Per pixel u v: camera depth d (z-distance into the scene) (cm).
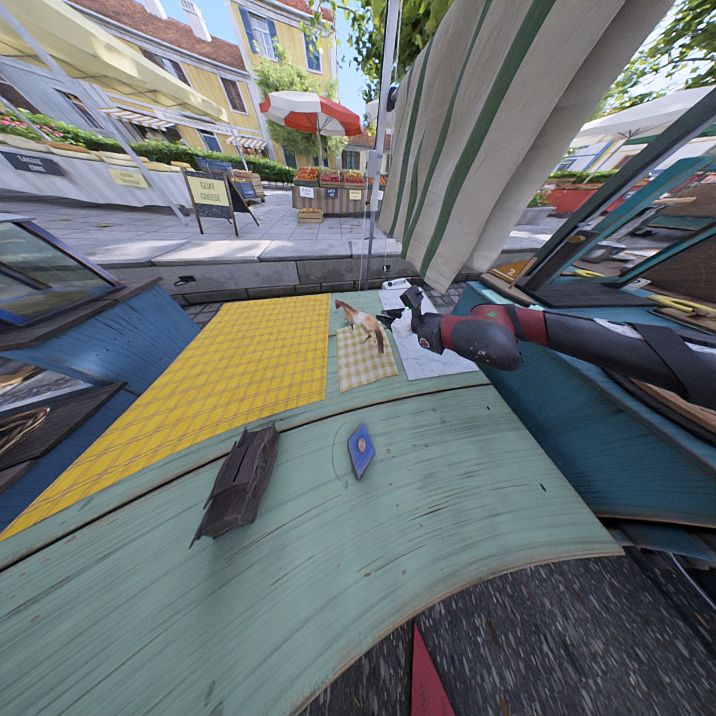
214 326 60.7
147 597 30.2
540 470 39.7
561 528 35.6
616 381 38.2
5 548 34.7
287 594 29.3
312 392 44.9
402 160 55.2
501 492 36.6
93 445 40.7
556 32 20.7
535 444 42.4
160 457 38.1
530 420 49.7
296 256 139.3
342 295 77.7
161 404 44.2
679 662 67.8
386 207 68.9
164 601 29.9
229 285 143.7
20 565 33.5
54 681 28.7
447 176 32.4
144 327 65.8
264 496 33.9
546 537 34.7
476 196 27.8
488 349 31.2
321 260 147.4
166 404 44.1
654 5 18.4
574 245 49.4
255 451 31.7
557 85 20.3
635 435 36.2
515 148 23.1
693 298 78.1
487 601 64.8
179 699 27.1
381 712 56.5
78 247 130.5
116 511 34.9
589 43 18.9
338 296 76.9
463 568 31.3
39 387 105.9
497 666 60.7
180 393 45.5
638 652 66.7
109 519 34.5
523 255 193.9
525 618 64.8
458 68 33.3
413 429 40.7
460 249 31.9
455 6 35.2
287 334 58.6
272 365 50.0
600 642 65.9
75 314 52.6
